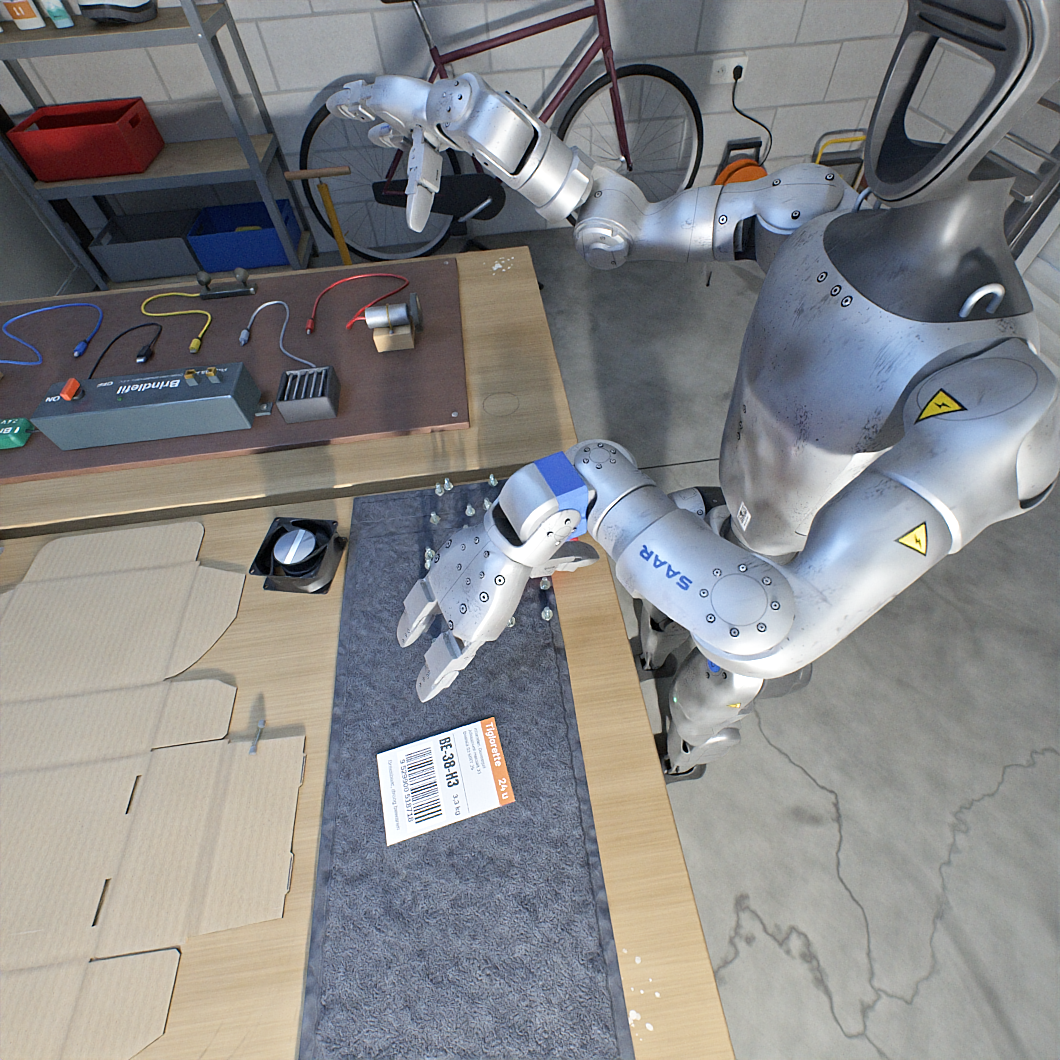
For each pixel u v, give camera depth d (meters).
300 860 0.450
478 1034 0.378
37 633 0.588
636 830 0.453
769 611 0.295
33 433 0.777
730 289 2.383
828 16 2.248
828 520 0.309
